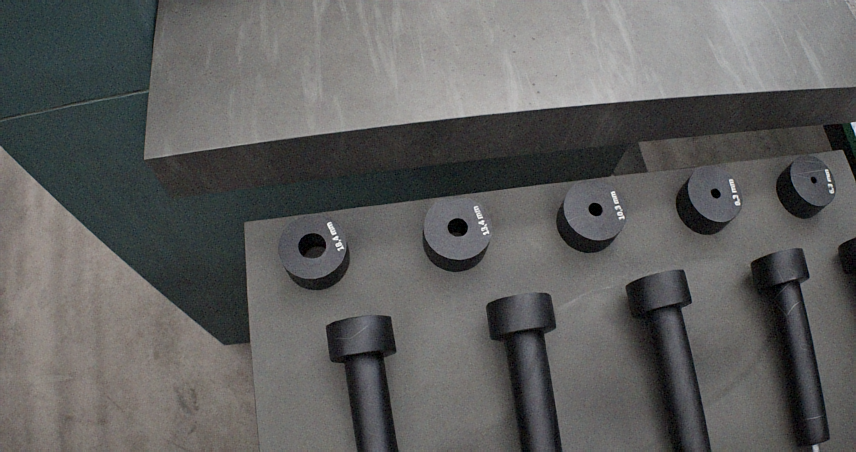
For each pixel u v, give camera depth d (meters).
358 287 0.427
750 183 0.459
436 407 0.395
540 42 0.423
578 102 0.403
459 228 0.435
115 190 0.613
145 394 1.196
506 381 0.401
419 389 0.399
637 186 0.458
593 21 0.432
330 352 0.381
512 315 0.379
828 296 0.421
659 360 0.384
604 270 0.431
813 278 0.427
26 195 1.374
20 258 1.310
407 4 0.436
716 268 0.432
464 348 0.410
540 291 0.426
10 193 1.377
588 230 0.417
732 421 0.387
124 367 1.217
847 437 0.378
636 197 0.454
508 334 0.385
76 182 0.585
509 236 0.442
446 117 0.398
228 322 1.094
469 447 0.384
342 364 0.406
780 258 0.393
